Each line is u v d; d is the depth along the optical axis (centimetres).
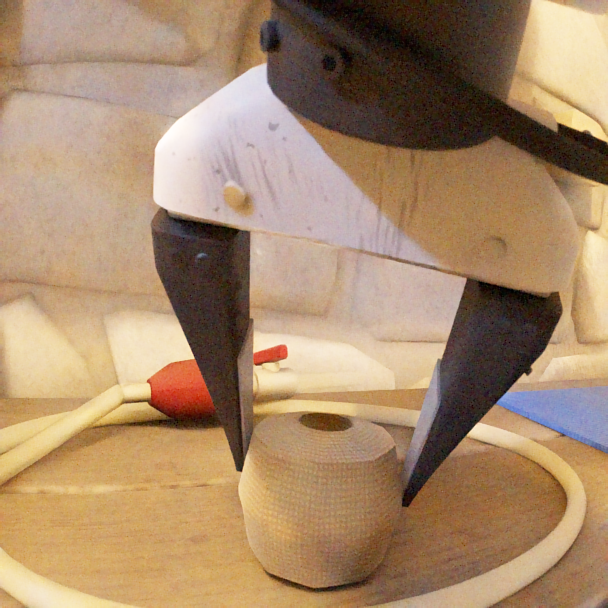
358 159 9.8
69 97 29.8
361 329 45.3
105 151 31.7
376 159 9.7
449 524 22.2
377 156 9.7
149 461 24.7
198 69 34.5
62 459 22.8
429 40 7.0
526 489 26.6
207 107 10.1
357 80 7.6
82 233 32.0
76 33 28.6
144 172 33.4
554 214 10.2
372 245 11.0
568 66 52.7
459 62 7.4
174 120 34.0
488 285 12.3
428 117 7.9
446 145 8.4
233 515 20.9
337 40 6.8
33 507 17.9
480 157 9.4
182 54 33.3
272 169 10.1
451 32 7.0
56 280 31.7
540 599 16.7
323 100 8.0
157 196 11.1
